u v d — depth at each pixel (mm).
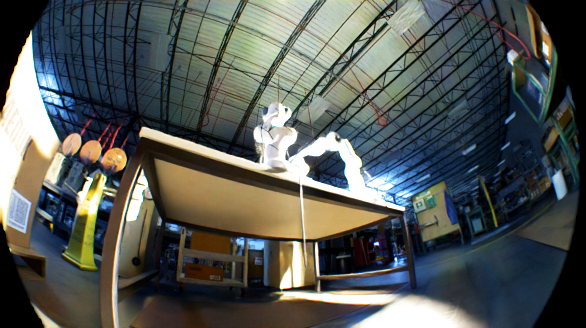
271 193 852
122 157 2501
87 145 1999
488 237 1525
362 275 1429
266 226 1458
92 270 624
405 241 1203
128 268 990
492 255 659
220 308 959
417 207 4136
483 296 271
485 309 183
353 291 1525
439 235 3354
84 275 446
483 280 406
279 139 960
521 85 517
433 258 2416
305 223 1401
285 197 901
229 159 616
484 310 183
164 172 657
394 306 730
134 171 397
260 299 1461
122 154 2521
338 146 1524
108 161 2265
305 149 1566
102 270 215
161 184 756
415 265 2380
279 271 2105
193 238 1644
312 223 1413
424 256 3460
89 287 356
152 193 753
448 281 751
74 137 1777
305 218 1266
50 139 228
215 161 589
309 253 2472
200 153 558
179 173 667
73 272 355
